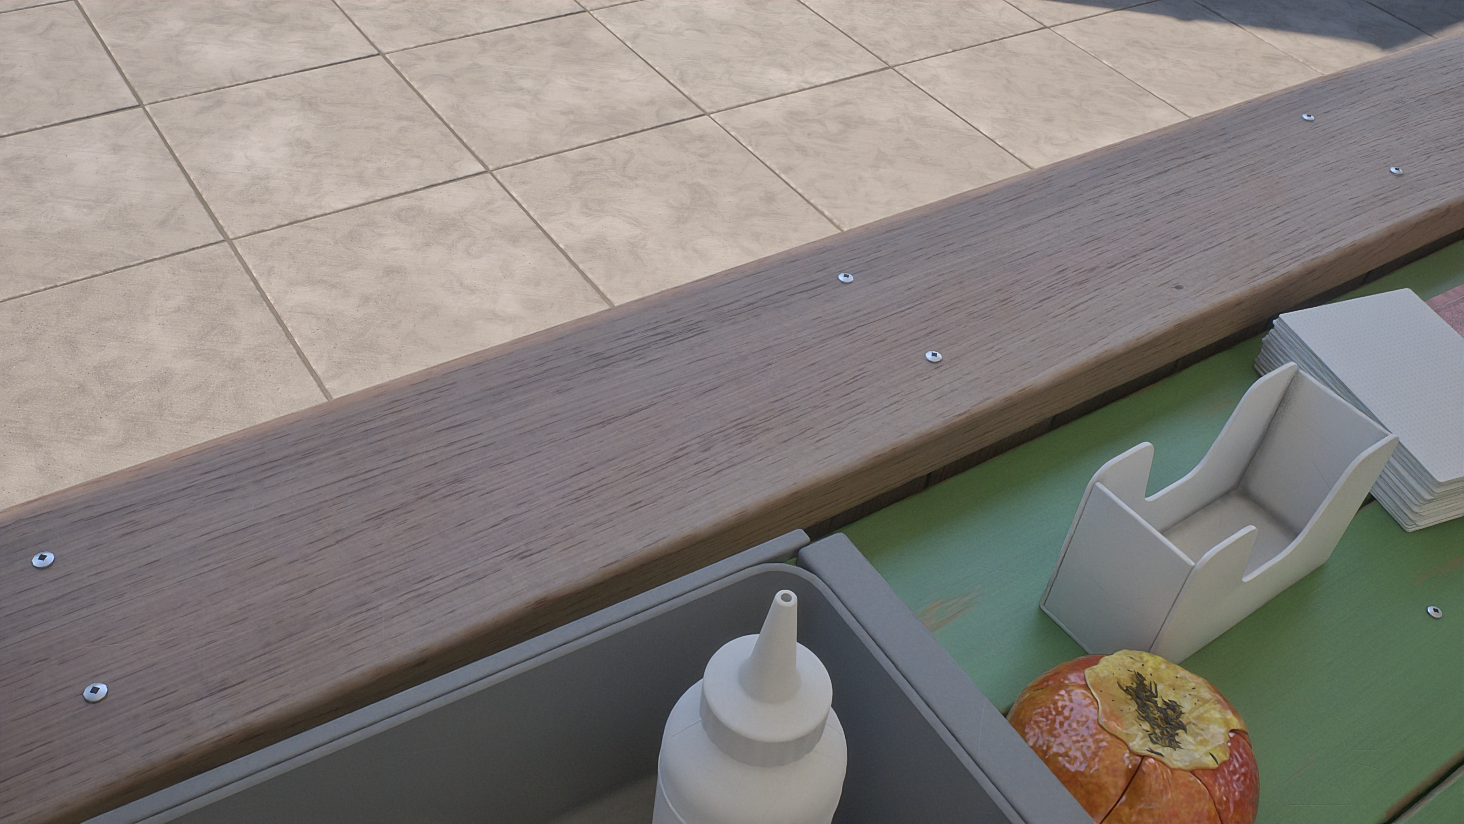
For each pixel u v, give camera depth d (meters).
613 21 3.063
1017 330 0.718
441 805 0.478
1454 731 0.611
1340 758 0.594
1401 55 1.028
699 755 0.423
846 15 3.209
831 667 0.507
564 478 0.604
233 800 0.416
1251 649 0.636
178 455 0.590
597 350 0.671
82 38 2.782
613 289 2.333
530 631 0.559
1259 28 3.409
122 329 2.128
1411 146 0.920
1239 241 0.806
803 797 0.420
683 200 2.557
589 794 0.527
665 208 2.531
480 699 0.455
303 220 2.397
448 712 0.450
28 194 2.367
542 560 0.567
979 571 0.655
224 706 0.499
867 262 0.750
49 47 2.742
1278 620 0.651
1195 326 0.752
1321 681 0.626
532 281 2.328
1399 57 1.025
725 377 0.666
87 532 0.553
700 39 3.042
